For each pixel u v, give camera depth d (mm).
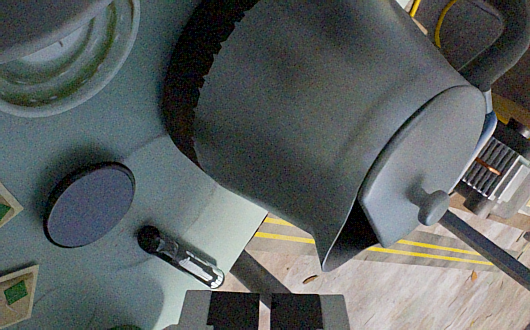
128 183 508
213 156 485
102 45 425
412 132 430
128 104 487
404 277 3687
